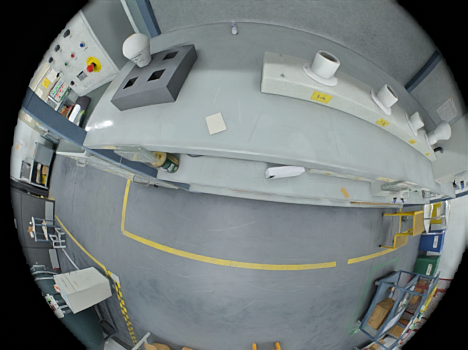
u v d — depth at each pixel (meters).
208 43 0.251
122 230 1.025
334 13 0.171
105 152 0.278
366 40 0.209
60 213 0.986
